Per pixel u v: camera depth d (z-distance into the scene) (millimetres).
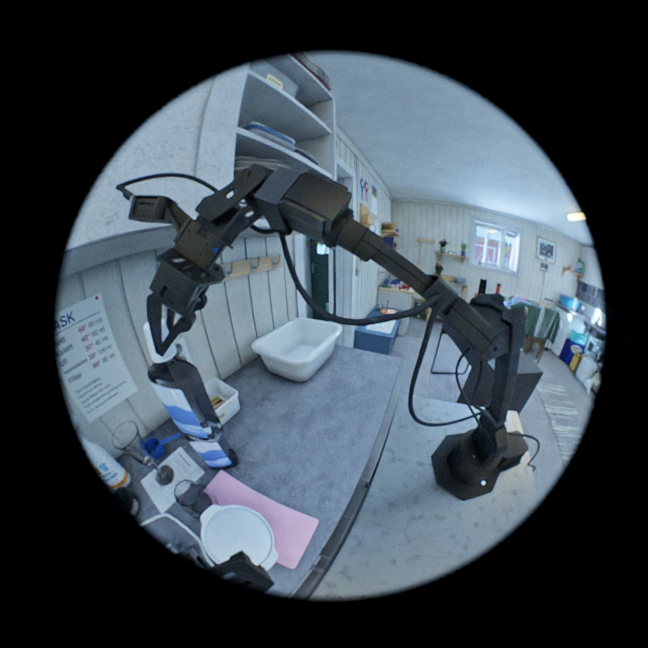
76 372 175
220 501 262
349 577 134
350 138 1122
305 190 127
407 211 3095
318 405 581
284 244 192
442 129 743
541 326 1669
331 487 333
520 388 842
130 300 327
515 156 637
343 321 178
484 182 1389
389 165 1629
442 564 119
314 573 422
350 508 831
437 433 444
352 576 136
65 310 144
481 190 1654
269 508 272
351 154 1305
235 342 722
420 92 433
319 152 601
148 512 158
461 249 2905
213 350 623
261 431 475
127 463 246
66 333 150
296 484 337
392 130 924
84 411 179
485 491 238
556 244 1742
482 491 241
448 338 2861
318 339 918
